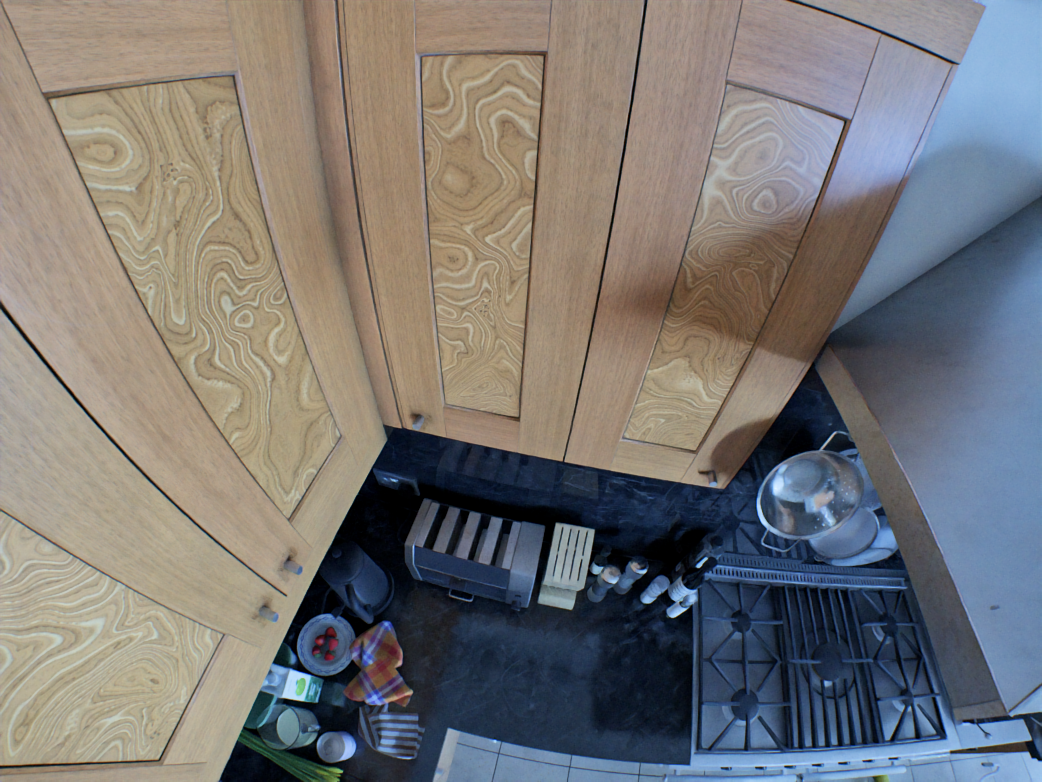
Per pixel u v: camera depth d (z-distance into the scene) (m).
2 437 0.164
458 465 0.990
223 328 0.408
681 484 0.855
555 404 0.763
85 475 0.238
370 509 1.238
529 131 0.439
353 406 0.774
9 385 0.166
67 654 0.206
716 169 0.416
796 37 0.274
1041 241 0.258
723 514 0.908
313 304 0.577
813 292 0.480
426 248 0.587
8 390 0.166
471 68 0.391
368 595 0.922
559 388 0.732
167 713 0.314
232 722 0.429
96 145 0.193
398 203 0.537
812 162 0.369
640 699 0.835
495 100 0.417
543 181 0.477
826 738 0.674
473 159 0.479
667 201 0.458
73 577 0.224
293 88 0.384
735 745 0.722
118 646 0.264
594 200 0.481
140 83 0.205
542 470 0.925
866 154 0.331
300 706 0.751
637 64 0.361
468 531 0.987
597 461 0.858
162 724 0.303
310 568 0.678
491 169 0.485
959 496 0.259
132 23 0.173
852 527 0.710
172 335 0.332
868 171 0.343
